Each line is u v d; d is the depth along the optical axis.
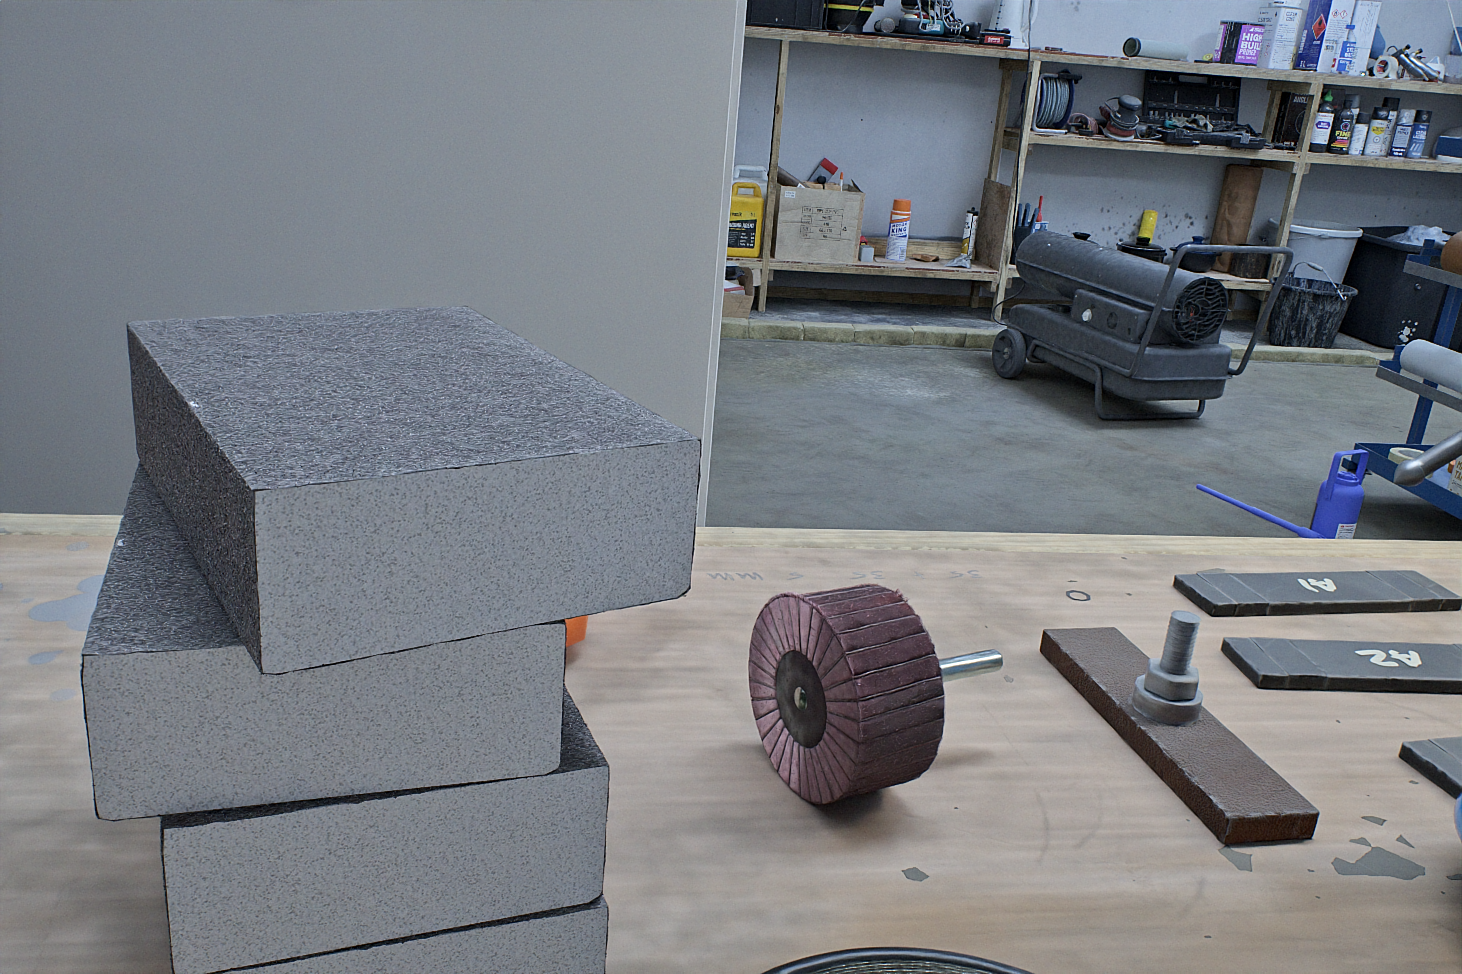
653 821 0.294
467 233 0.720
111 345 0.715
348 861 0.201
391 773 0.200
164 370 0.216
